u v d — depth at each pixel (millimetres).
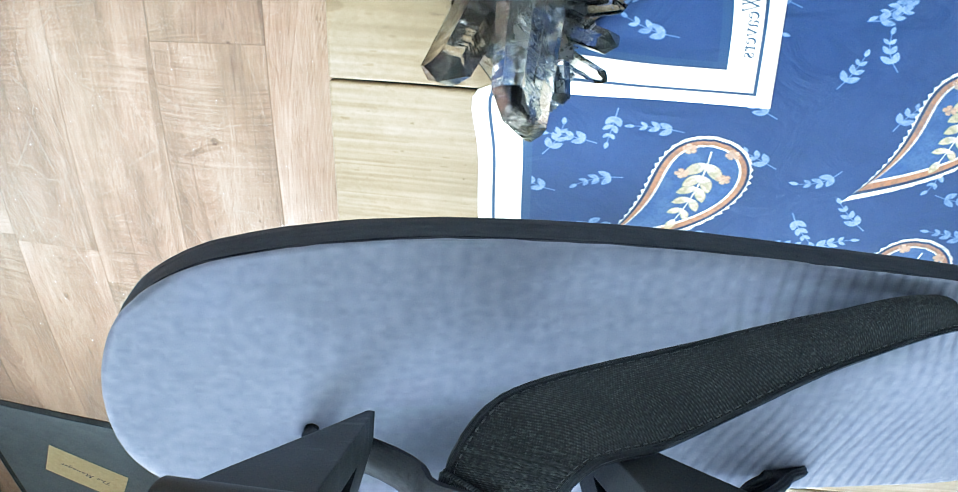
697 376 175
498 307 187
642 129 428
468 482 173
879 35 371
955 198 415
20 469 2291
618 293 188
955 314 196
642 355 181
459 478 173
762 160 425
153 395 192
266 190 1463
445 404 203
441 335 190
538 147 446
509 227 185
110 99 1403
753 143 420
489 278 183
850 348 184
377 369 194
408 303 184
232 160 1436
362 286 181
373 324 186
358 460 174
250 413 198
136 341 183
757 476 229
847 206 431
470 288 184
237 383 192
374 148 466
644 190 450
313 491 136
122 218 1572
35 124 1469
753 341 182
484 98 434
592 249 181
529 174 458
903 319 188
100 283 1700
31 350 1903
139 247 1611
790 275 191
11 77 1412
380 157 469
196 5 1260
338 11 418
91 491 2270
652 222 462
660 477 153
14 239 1673
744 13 378
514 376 200
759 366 178
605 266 184
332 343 188
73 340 1841
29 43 1359
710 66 399
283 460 150
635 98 418
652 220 461
